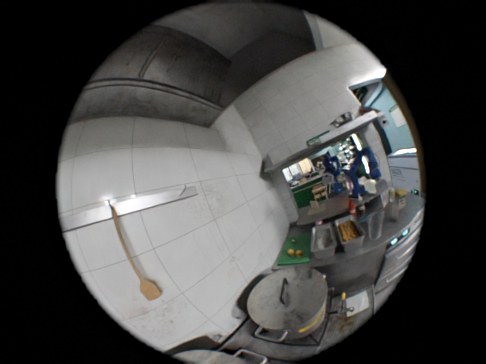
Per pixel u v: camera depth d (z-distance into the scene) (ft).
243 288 1.391
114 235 0.528
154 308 0.402
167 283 0.726
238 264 1.576
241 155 3.054
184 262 1.015
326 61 1.574
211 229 1.514
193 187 1.515
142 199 0.909
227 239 1.649
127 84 0.459
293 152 3.519
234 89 1.750
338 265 1.291
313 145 2.259
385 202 1.161
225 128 2.978
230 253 1.569
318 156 22.258
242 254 1.736
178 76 1.059
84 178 0.318
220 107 1.900
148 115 1.167
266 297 0.960
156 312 0.377
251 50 1.264
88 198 0.349
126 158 0.863
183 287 0.826
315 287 0.767
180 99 1.263
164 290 0.647
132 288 0.384
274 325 0.474
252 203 2.572
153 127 1.268
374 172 1.553
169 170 1.336
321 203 3.682
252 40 1.114
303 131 3.163
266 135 3.962
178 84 1.150
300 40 0.624
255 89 3.741
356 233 1.288
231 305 1.065
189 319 0.564
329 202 3.345
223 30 0.694
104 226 0.459
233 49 1.356
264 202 3.040
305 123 3.053
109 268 0.296
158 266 0.766
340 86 1.801
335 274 1.304
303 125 3.111
